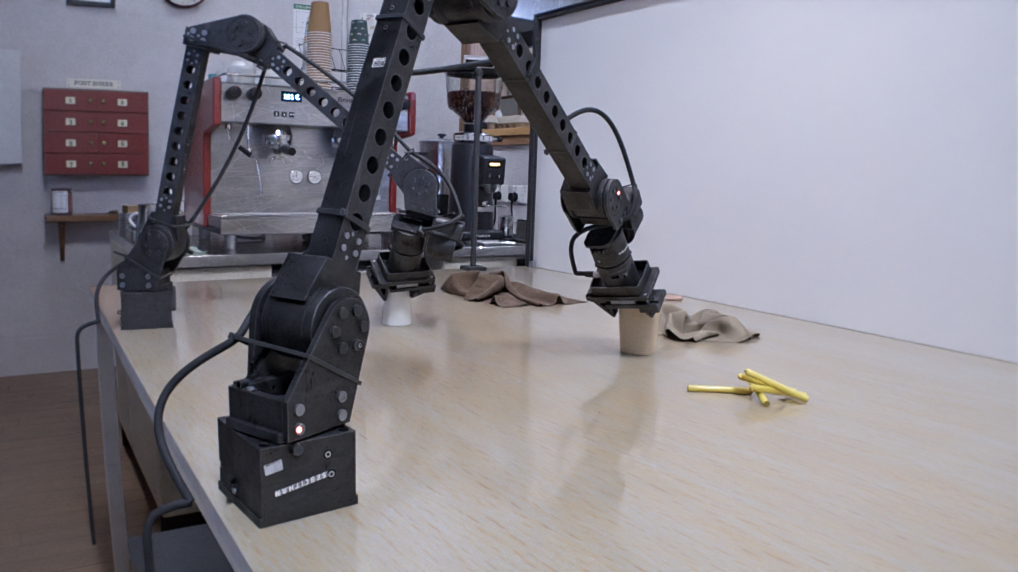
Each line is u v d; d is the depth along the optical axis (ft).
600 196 3.490
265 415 1.961
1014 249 4.051
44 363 13.707
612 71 6.832
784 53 5.287
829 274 5.104
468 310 5.271
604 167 7.007
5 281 13.161
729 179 5.793
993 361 4.120
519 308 5.419
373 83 2.220
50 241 13.511
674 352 4.161
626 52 6.662
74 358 14.004
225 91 7.689
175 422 2.715
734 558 1.848
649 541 1.937
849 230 4.954
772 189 5.462
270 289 2.134
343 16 16.003
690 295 6.205
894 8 4.554
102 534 7.691
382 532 1.943
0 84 12.375
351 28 8.640
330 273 2.103
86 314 14.048
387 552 1.838
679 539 1.950
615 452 2.588
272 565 1.744
